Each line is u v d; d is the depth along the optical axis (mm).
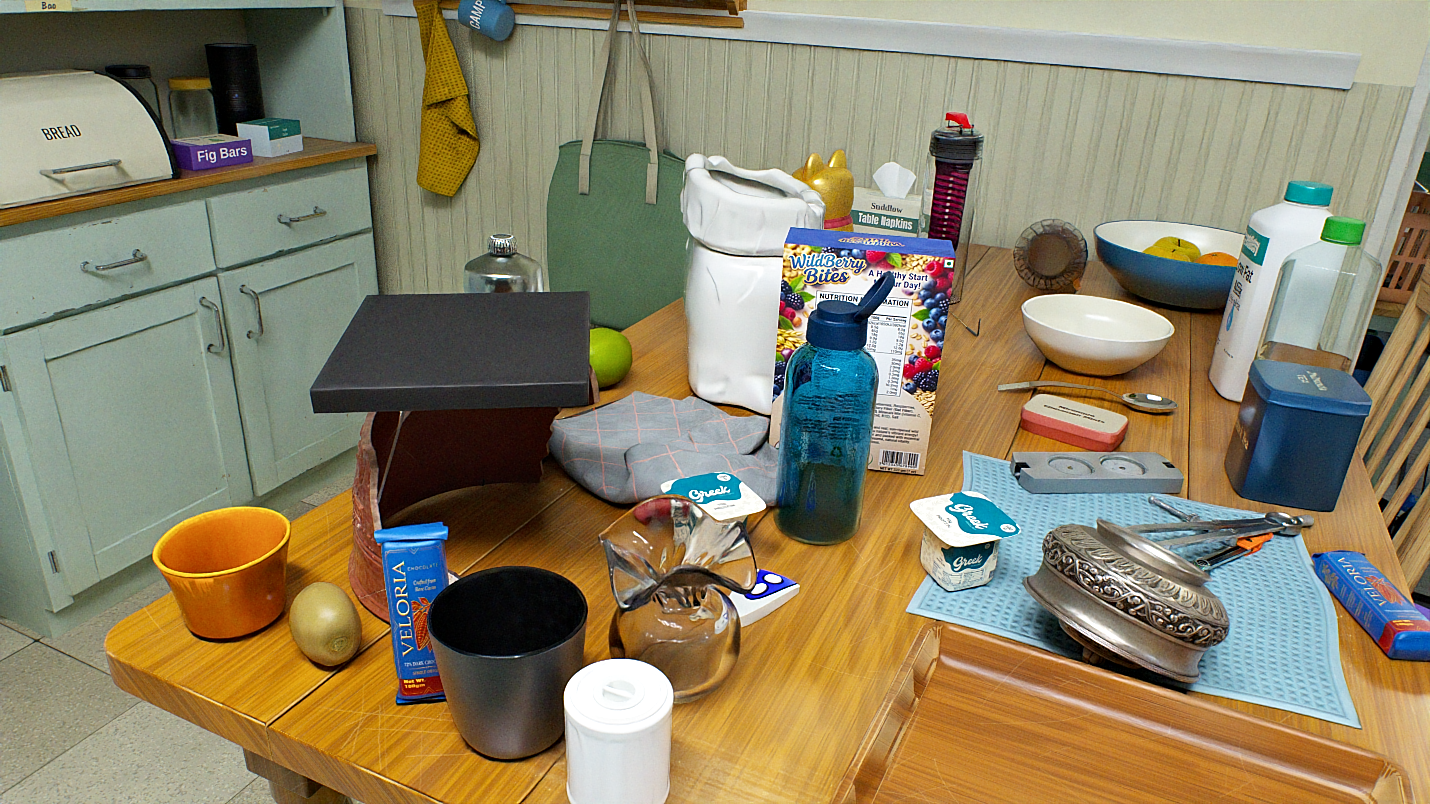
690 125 1860
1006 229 1683
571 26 1883
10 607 1785
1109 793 523
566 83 1938
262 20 2141
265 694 576
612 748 466
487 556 723
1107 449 930
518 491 815
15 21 1731
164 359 1806
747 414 980
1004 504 830
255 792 1460
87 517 1728
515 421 783
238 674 591
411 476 760
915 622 672
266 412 2046
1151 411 1021
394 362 597
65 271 1592
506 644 576
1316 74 1409
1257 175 1495
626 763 471
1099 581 579
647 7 1791
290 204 1989
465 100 2022
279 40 2141
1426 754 571
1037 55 1557
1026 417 968
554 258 2012
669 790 523
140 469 1807
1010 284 1459
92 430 1703
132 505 1807
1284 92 1442
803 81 1740
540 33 1923
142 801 1432
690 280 1016
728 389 982
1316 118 1437
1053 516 815
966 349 1186
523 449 798
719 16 1742
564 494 817
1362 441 1317
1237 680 626
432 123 2039
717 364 977
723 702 589
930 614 679
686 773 535
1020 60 1573
